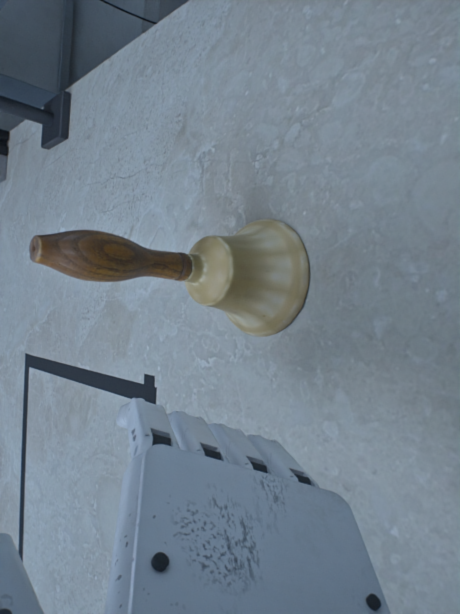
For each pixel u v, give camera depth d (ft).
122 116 1.530
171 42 1.348
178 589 0.349
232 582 0.375
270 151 1.044
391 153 0.831
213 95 1.197
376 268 0.842
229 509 0.441
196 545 0.390
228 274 0.874
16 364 2.118
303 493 0.511
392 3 0.841
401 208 0.813
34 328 1.981
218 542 0.403
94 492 1.544
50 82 4.874
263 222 1.015
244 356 1.072
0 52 4.502
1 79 2.603
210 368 1.154
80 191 1.725
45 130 1.907
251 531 0.431
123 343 1.453
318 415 0.917
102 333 1.552
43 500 1.840
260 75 1.078
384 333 0.825
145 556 0.360
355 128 0.887
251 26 1.108
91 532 1.548
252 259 0.910
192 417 0.663
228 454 0.606
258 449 0.677
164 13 5.744
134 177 1.455
